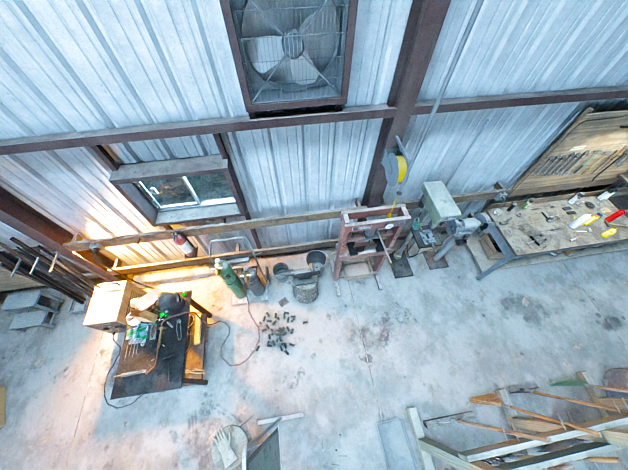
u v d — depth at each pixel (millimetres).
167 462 2662
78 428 2814
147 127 1935
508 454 2641
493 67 1991
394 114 1996
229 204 2812
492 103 2047
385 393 3013
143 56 1578
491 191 3167
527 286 3753
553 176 3037
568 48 1948
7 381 3059
